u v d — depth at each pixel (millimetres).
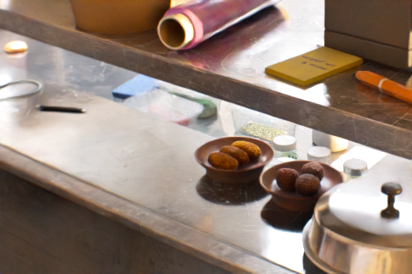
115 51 1551
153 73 1512
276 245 1607
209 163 1821
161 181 1806
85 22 1589
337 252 1494
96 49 1578
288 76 1402
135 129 2010
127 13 1566
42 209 1848
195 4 1507
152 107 2308
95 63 2693
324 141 2200
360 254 1472
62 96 2163
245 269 1539
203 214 1698
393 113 1302
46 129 2007
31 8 1704
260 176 1749
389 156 2185
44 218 1853
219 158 1803
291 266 1550
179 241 1616
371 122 1286
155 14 1595
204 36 1506
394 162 2158
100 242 1764
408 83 1396
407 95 1326
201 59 1479
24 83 2231
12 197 1901
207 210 1711
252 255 1585
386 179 1633
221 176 1797
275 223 1672
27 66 2672
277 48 1522
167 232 1636
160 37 1500
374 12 1436
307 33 1585
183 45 1484
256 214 1699
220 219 1683
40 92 2183
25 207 1883
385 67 1452
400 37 1422
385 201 1560
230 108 2420
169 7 1632
